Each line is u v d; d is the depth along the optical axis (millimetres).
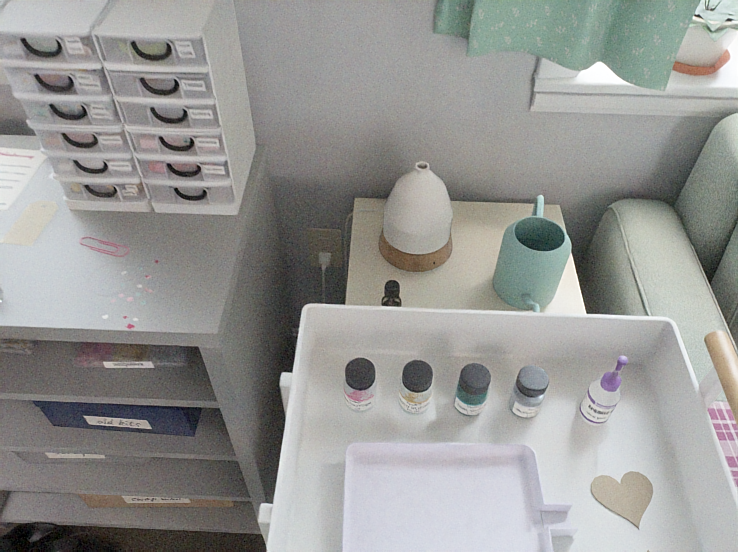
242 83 882
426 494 635
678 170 1129
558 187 1170
